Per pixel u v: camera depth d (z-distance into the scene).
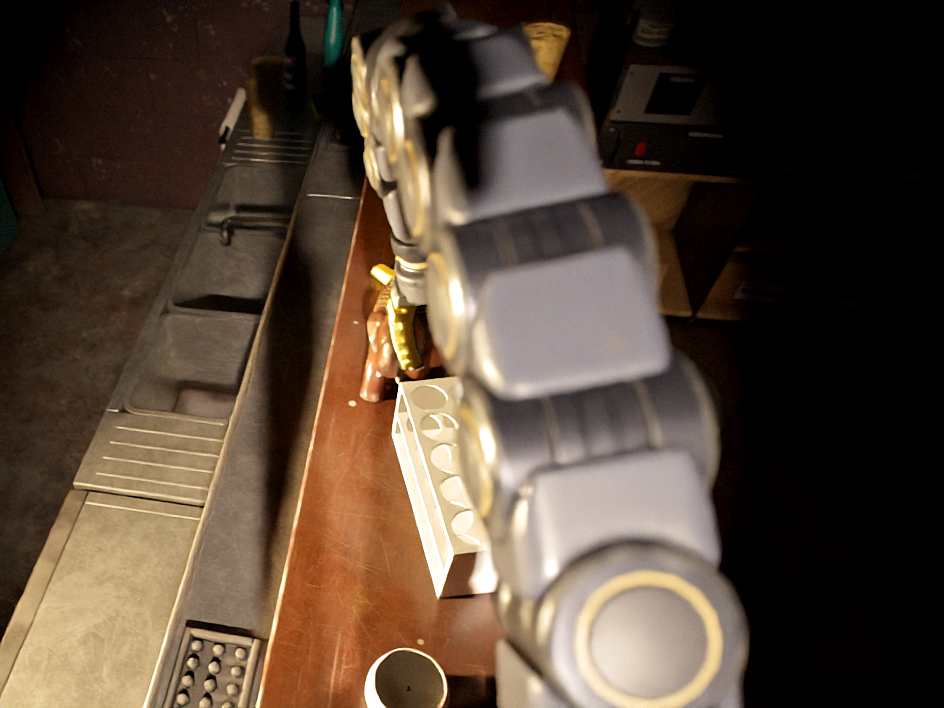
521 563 0.205
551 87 0.244
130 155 2.938
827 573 1.900
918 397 2.266
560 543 0.199
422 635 0.707
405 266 0.550
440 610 0.723
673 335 2.485
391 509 0.801
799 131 1.926
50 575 1.074
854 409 2.246
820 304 2.376
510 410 0.205
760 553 1.945
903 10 1.946
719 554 1.948
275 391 0.955
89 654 0.993
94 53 2.634
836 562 1.919
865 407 2.249
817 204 2.341
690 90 1.917
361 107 0.430
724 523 2.007
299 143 1.831
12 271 2.857
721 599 0.190
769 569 1.914
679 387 0.199
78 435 2.305
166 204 3.092
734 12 1.838
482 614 0.718
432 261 0.235
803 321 2.390
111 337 2.591
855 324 2.371
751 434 2.201
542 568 0.200
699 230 2.468
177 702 0.694
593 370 0.202
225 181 1.758
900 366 2.352
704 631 0.189
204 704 0.684
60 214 3.095
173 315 1.434
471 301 0.216
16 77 2.768
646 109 1.961
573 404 0.202
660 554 0.192
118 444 1.229
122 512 1.140
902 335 2.440
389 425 0.878
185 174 2.958
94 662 0.986
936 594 1.850
